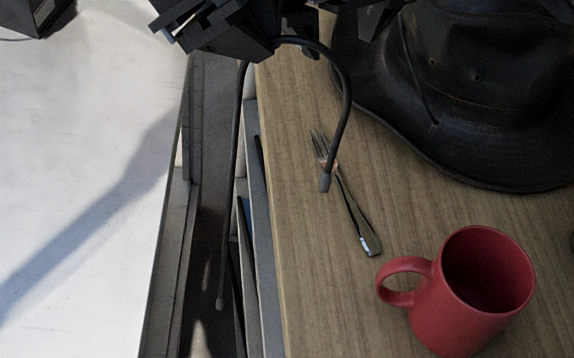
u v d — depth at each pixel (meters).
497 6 0.673
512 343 0.596
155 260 0.696
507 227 0.668
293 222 0.643
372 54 0.784
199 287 1.436
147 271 0.680
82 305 0.651
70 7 0.888
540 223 0.676
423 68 0.713
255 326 1.073
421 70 0.717
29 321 0.635
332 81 0.744
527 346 0.596
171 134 0.784
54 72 0.819
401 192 0.678
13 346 0.620
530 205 0.687
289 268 0.614
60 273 0.667
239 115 0.548
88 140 0.765
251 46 0.465
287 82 0.748
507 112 0.700
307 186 0.669
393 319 0.596
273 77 0.750
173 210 1.366
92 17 0.881
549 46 0.670
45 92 0.799
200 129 1.268
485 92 0.690
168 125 0.791
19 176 0.727
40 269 0.667
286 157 0.687
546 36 0.662
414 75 0.697
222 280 0.796
